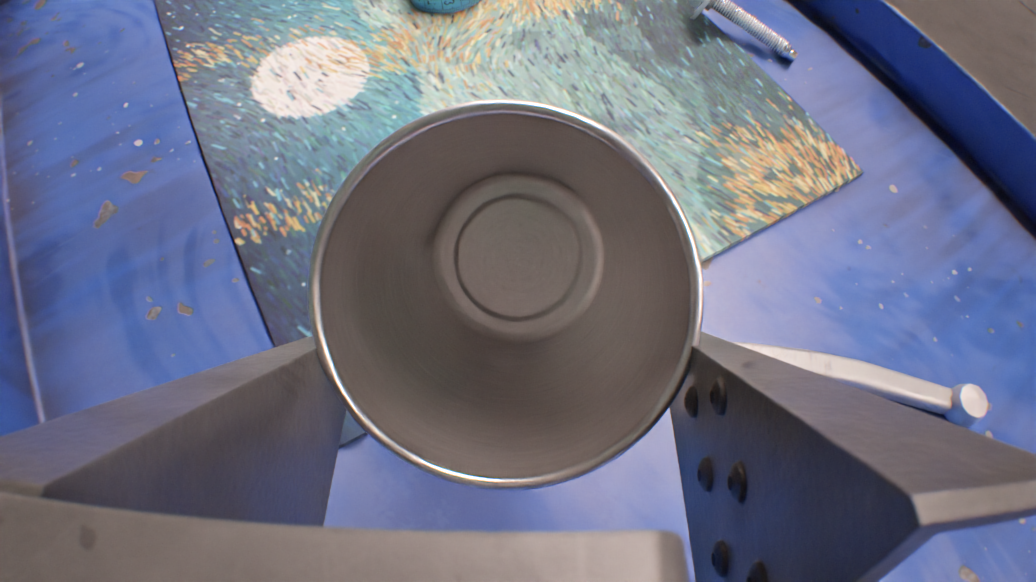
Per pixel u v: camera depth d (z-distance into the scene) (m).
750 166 0.282
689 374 0.118
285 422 0.103
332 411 0.129
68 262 0.250
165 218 0.262
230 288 0.246
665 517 0.209
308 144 0.279
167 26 0.321
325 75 0.302
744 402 0.085
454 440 0.134
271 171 0.271
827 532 0.058
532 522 0.208
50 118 0.291
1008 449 0.051
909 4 1.697
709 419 0.103
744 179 0.278
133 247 0.254
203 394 0.082
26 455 0.054
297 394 0.109
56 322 0.235
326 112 0.289
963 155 0.300
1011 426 0.226
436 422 0.138
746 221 0.267
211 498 0.076
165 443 0.067
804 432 0.065
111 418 0.069
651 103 0.299
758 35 0.321
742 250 0.264
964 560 0.200
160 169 0.275
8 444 0.057
